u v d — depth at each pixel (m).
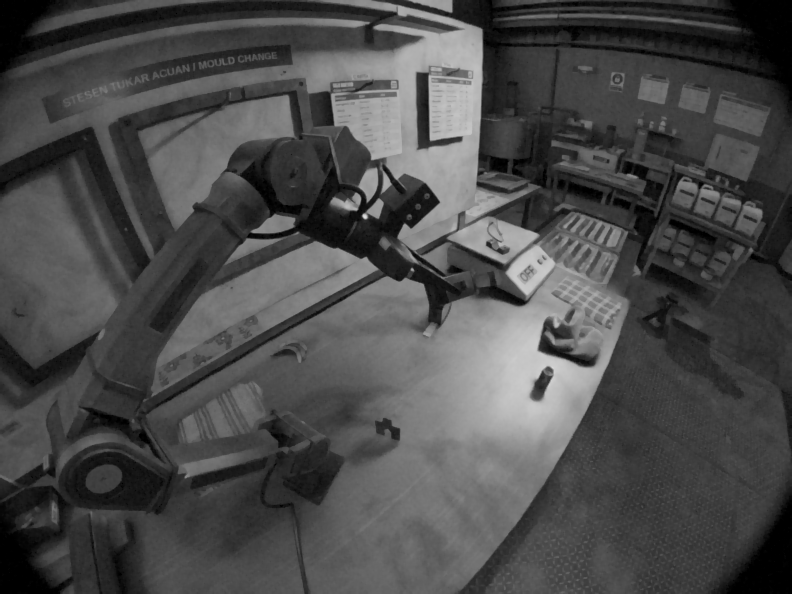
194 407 0.559
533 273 0.814
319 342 0.714
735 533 0.608
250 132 0.447
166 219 0.406
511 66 4.167
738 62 1.704
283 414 0.396
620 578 0.667
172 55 0.295
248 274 0.576
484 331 0.711
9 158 0.195
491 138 4.315
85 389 0.126
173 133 0.358
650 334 1.678
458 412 0.540
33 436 0.319
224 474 0.243
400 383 0.606
